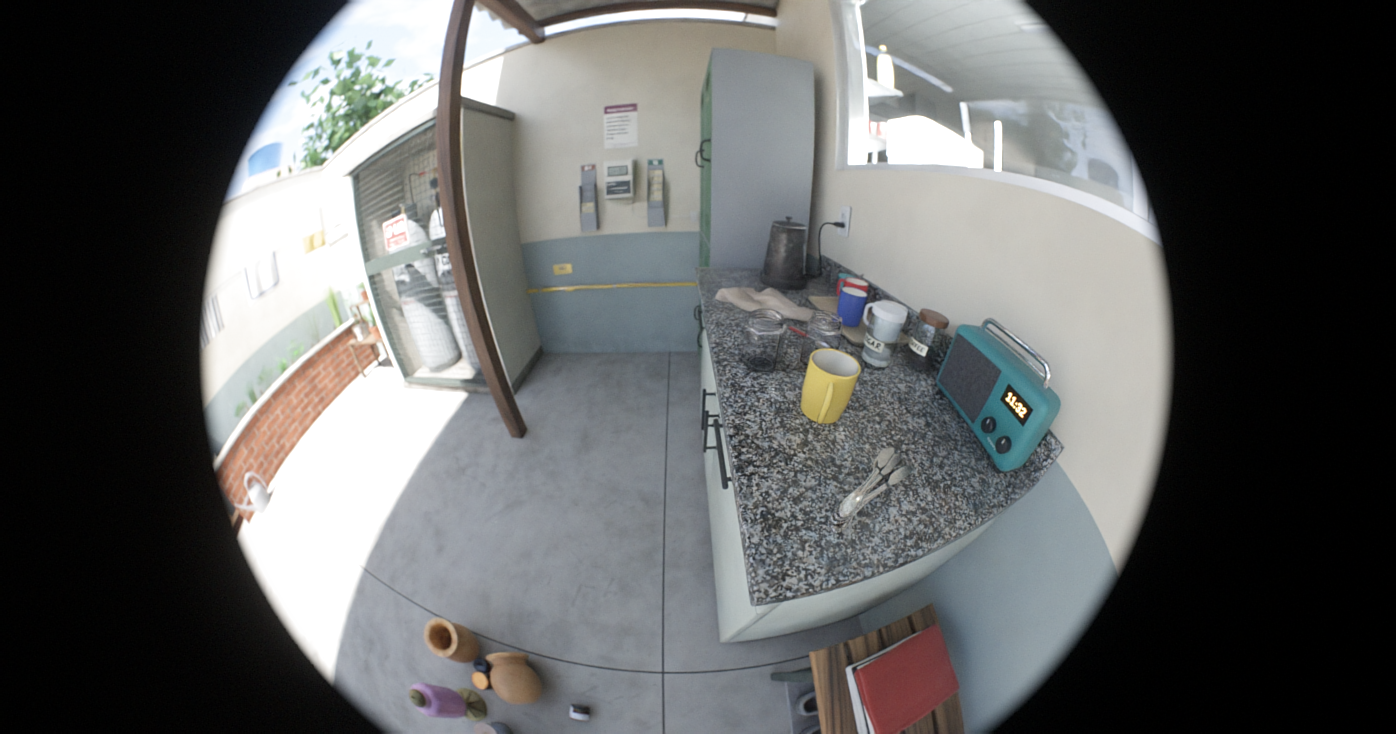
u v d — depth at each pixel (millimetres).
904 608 470
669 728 370
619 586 838
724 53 749
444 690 224
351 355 1729
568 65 1190
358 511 762
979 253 393
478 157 1139
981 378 328
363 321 1786
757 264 1214
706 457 1177
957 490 270
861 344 615
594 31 1065
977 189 352
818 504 298
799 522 281
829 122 894
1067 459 168
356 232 1067
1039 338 261
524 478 1229
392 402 1581
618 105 1381
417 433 1366
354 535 635
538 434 1495
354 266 1654
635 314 2118
